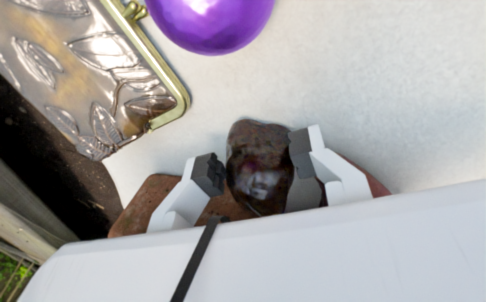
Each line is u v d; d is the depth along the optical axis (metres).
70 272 0.094
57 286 0.091
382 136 0.117
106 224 0.326
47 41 0.106
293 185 0.161
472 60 0.084
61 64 0.112
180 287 0.065
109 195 0.262
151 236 0.090
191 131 0.153
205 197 0.124
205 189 0.121
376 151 0.124
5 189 0.179
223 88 0.125
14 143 0.225
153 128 0.142
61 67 0.113
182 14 0.062
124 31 0.105
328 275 0.057
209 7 0.060
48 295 0.090
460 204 0.055
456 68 0.088
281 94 0.118
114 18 0.102
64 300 0.085
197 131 0.152
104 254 0.092
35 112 0.192
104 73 0.115
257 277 0.064
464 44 0.082
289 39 0.099
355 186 0.078
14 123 0.209
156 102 0.125
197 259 0.071
